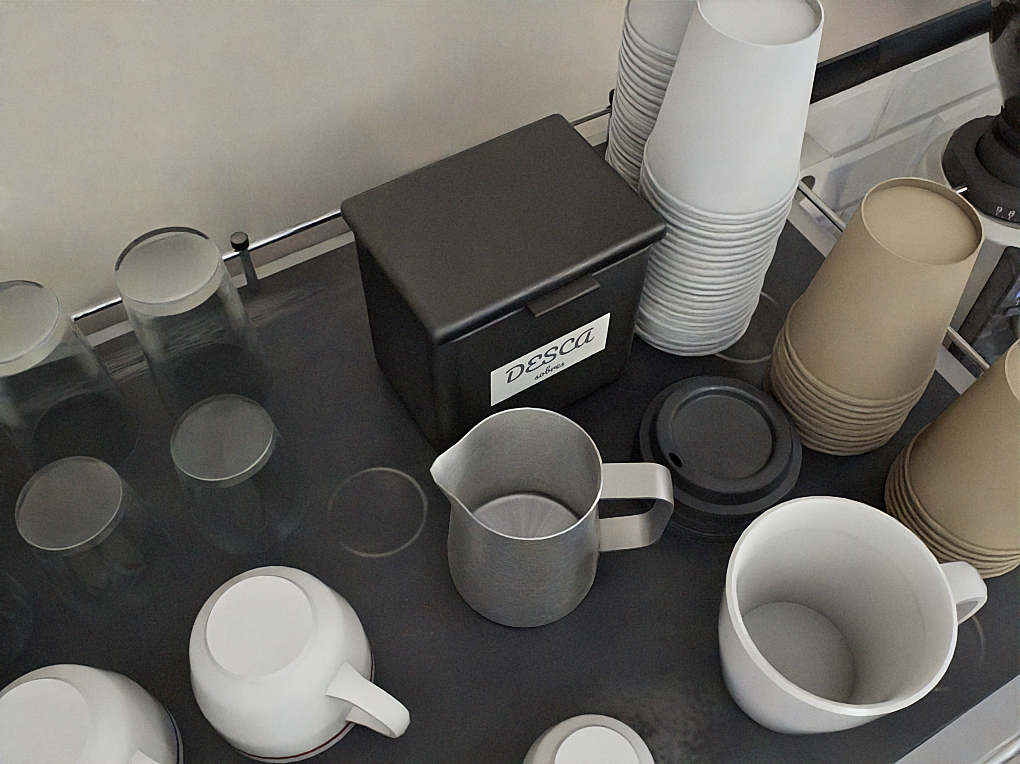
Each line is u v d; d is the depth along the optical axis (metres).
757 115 0.422
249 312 0.575
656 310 0.539
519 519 0.499
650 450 0.488
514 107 0.711
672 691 0.451
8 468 0.513
